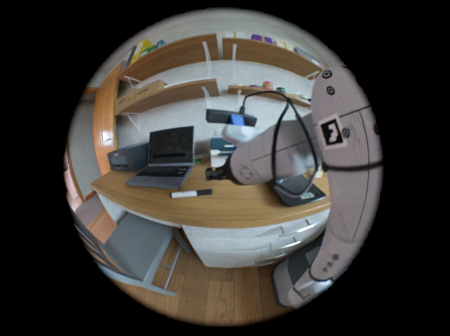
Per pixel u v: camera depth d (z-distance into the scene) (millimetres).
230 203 264
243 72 529
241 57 437
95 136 554
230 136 162
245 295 274
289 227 283
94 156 1001
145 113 650
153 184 320
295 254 349
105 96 359
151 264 219
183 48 287
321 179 347
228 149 484
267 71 504
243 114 212
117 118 632
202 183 366
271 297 204
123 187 295
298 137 79
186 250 602
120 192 259
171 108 649
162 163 512
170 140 505
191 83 378
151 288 120
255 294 268
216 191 319
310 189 255
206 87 444
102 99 360
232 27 268
